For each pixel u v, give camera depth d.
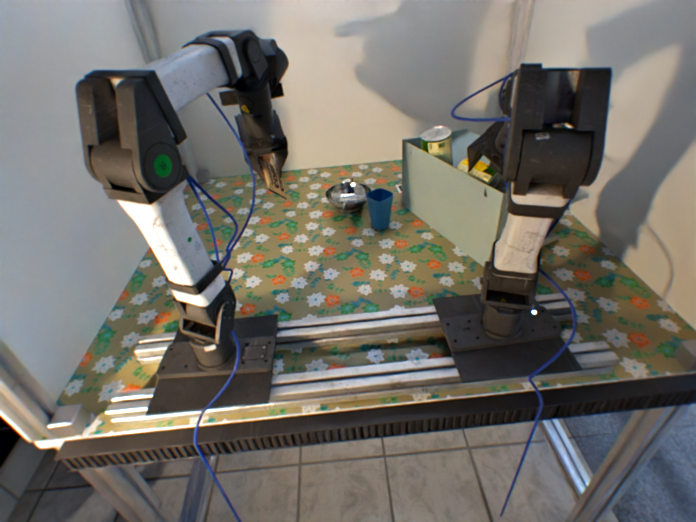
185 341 0.737
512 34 1.236
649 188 0.806
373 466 1.388
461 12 1.199
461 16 1.205
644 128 0.803
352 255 0.998
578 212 1.052
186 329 0.647
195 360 0.685
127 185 0.464
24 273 0.659
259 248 1.053
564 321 0.772
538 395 0.591
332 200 1.192
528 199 0.468
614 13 0.854
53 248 0.731
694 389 0.639
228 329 0.641
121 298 0.924
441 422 0.642
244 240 1.090
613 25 0.860
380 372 0.660
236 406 0.620
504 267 0.595
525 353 0.661
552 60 1.102
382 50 1.245
